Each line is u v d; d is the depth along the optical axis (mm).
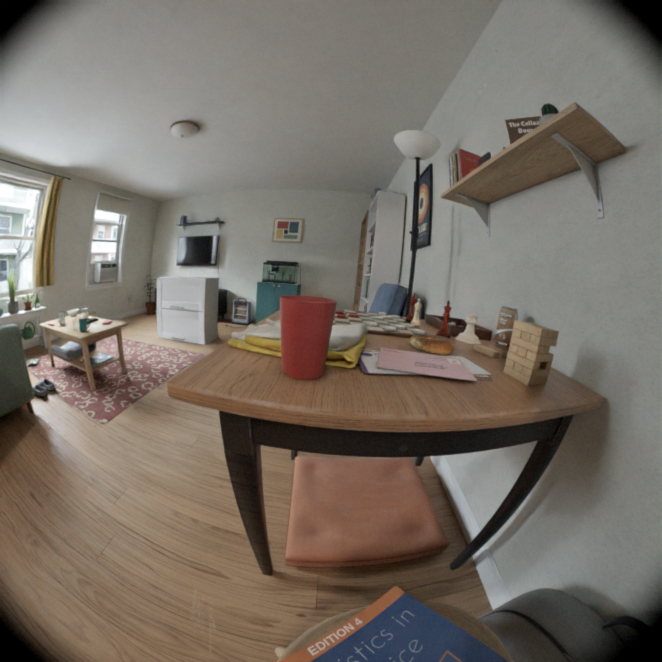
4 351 427
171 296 2543
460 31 378
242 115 1475
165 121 1252
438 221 1407
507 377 370
